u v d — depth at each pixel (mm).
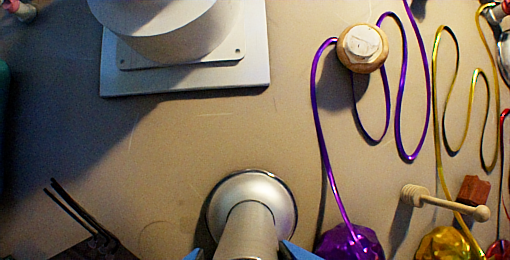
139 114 261
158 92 258
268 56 257
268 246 128
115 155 258
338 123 260
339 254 208
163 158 258
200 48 232
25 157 257
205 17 189
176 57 233
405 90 263
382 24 268
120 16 182
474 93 263
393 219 253
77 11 270
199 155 258
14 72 265
